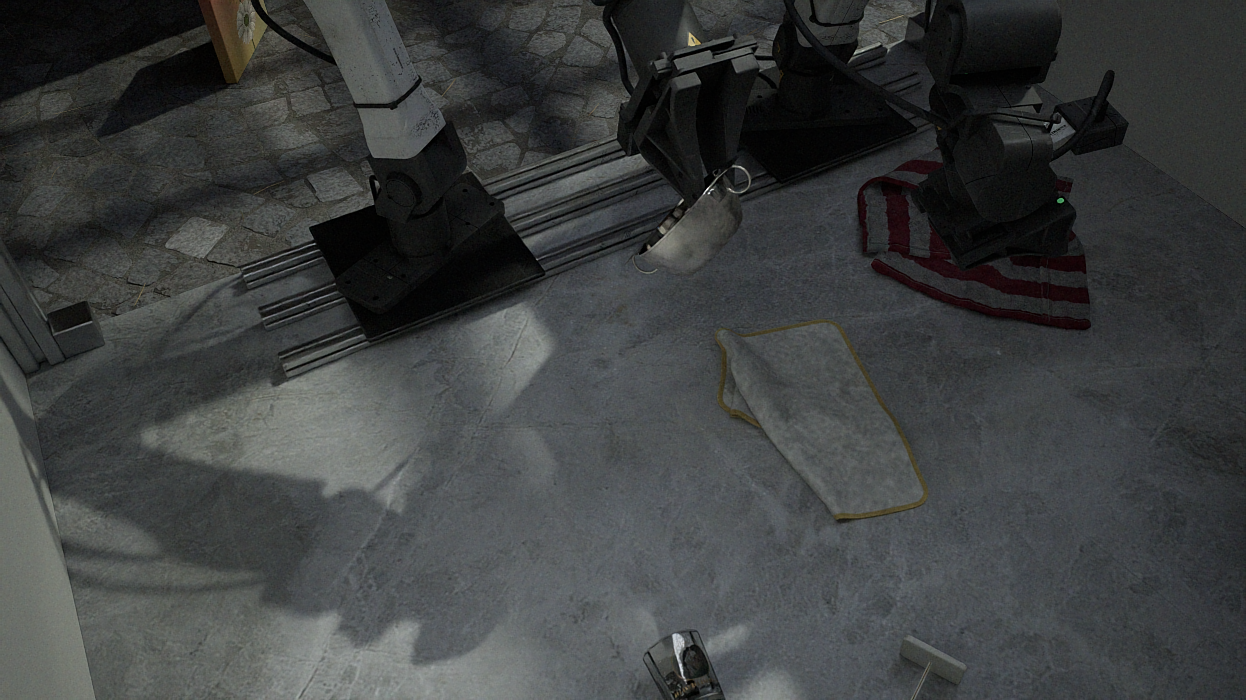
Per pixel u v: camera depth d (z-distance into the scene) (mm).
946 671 823
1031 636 860
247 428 1023
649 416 1022
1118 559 905
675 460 986
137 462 999
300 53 2941
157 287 2326
